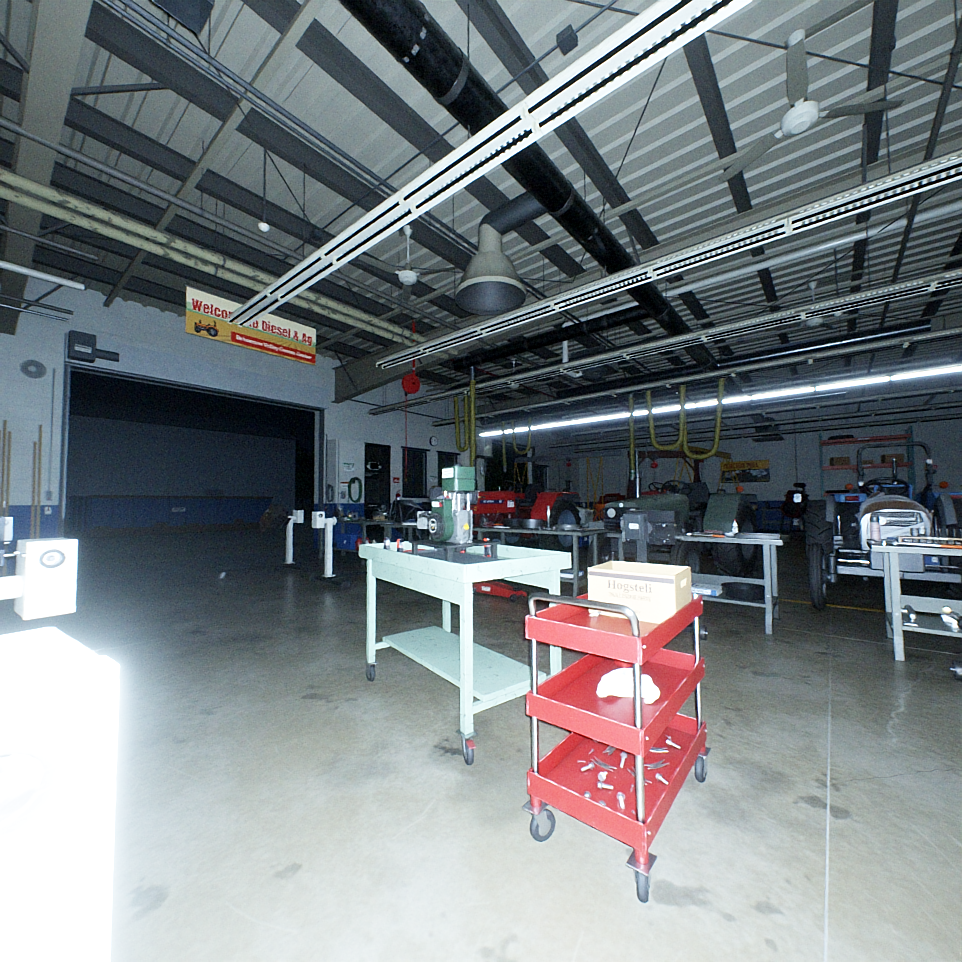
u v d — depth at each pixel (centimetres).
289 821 158.5
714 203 574.1
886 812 160.9
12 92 384.7
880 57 359.6
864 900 125.6
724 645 348.5
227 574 721.0
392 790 175.2
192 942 114.9
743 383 1455.3
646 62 244.7
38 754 25.7
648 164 509.1
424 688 271.5
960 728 219.6
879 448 1548.1
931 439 1465.1
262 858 142.0
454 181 330.3
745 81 409.3
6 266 512.4
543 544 829.9
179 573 735.2
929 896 126.7
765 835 150.3
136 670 304.5
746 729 220.1
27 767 27.4
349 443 1147.8
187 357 911.3
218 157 494.4
